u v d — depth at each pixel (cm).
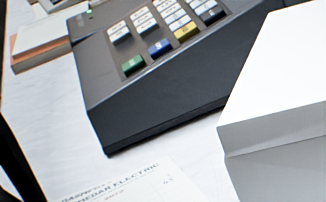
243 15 77.2
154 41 83.0
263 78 56.3
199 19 81.6
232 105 54.0
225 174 67.8
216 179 67.6
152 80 77.0
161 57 78.0
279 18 66.2
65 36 113.7
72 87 100.2
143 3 96.8
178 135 77.7
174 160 70.1
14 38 124.4
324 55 56.4
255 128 51.7
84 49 93.3
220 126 52.0
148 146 77.7
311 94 51.6
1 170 84.4
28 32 121.5
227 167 53.1
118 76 79.8
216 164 69.9
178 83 77.7
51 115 94.0
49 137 88.1
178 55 76.9
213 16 78.5
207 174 68.9
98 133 77.4
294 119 51.1
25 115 96.9
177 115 78.6
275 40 62.1
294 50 59.0
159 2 91.2
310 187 52.9
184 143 75.7
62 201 70.3
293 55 58.2
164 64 76.9
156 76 77.0
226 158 52.9
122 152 78.5
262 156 52.4
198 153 72.9
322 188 52.8
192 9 84.4
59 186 76.4
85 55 91.2
